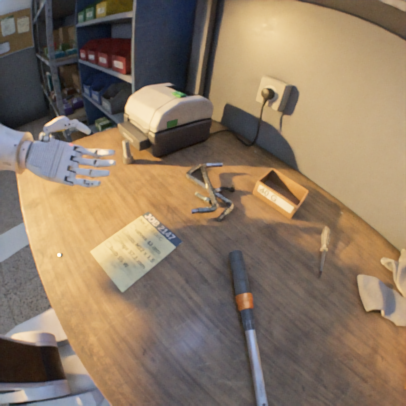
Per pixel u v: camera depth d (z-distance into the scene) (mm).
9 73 1600
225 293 328
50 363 355
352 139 463
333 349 269
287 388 224
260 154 657
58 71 2163
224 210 443
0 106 1769
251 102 646
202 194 483
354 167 493
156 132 493
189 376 229
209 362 247
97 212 398
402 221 431
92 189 439
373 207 492
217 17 542
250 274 359
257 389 212
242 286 310
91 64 859
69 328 239
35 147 273
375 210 490
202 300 314
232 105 709
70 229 357
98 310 270
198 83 713
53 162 290
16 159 248
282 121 599
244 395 216
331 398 206
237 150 649
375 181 459
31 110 2208
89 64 880
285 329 293
